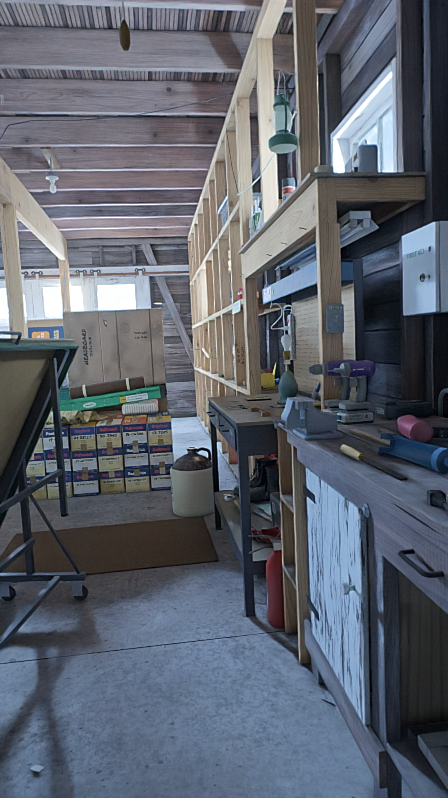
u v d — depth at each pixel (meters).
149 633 2.341
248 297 3.914
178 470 3.903
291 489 2.234
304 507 2.014
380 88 2.607
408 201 2.240
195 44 3.574
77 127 4.797
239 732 1.720
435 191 2.175
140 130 4.871
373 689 1.412
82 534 3.624
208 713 1.815
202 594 2.685
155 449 4.645
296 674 2.005
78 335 5.399
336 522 1.568
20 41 3.434
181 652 2.185
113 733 1.742
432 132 2.150
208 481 3.913
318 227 2.173
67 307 8.723
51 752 1.672
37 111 4.119
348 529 1.470
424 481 1.193
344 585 1.435
